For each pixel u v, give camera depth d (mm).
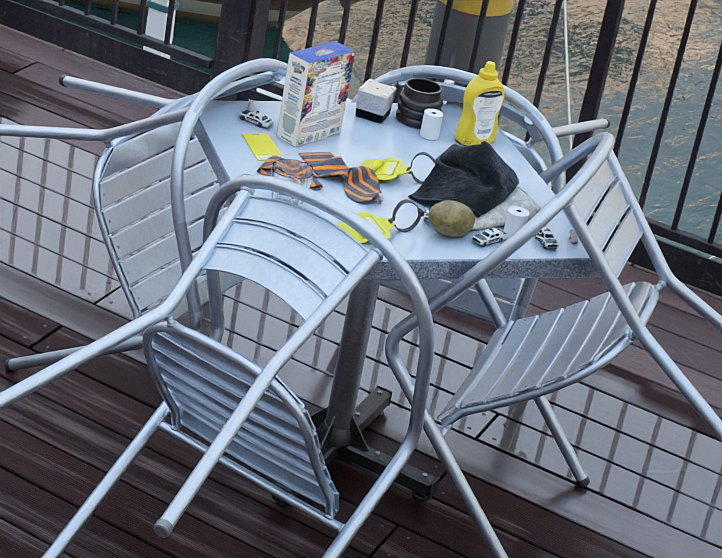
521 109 3907
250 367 3195
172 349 3391
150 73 5733
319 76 3719
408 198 3606
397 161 3714
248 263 3309
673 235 4888
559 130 4294
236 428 3031
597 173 3493
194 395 3474
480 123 3850
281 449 3391
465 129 3850
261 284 3264
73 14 5822
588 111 4914
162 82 5717
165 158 4066
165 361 3453
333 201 3314
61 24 5877
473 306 4199
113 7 5733
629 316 3394
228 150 3709
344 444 3932
